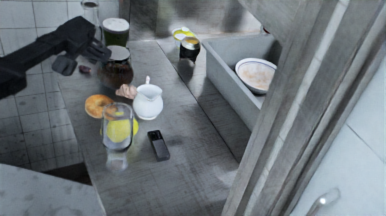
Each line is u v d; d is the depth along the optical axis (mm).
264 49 1448
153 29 1348
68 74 868
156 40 1386
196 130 1080
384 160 562
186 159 982
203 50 1443
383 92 539
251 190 777
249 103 1101
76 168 1670
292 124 622
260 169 729
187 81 1252
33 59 664
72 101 1008
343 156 632
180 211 856
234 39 1306
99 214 864
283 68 572
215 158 1019
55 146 1509
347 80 528
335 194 648
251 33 1703
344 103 569
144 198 851
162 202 858
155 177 906
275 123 631
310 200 733
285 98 591
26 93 1266
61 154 1560
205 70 1340
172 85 1208
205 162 996
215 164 1002
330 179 671
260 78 1383
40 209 824
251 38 1362
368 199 604
